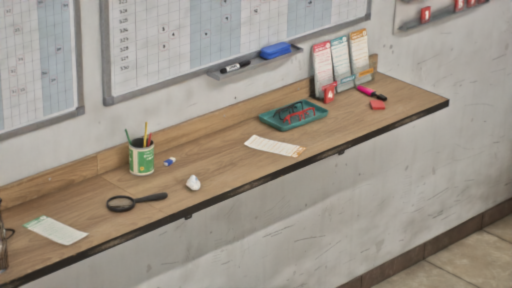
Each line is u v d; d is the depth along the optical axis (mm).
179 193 3793
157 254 4226
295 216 4683
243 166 3966
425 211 5291
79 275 4005
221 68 4112
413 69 4892
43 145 3723
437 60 4984
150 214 3671
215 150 4065
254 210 4504
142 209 3697
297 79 4429
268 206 4552
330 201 4803
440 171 5268
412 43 4831
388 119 4316
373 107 4379
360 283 5113
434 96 4505
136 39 3817
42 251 3468
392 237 5182
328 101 4426
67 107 3717
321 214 4791
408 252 5286
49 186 3769
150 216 3660
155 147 4025
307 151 4075
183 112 4086
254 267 4614
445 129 5189
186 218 4255
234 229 4462
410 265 5330
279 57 4205
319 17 4374
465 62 5126
